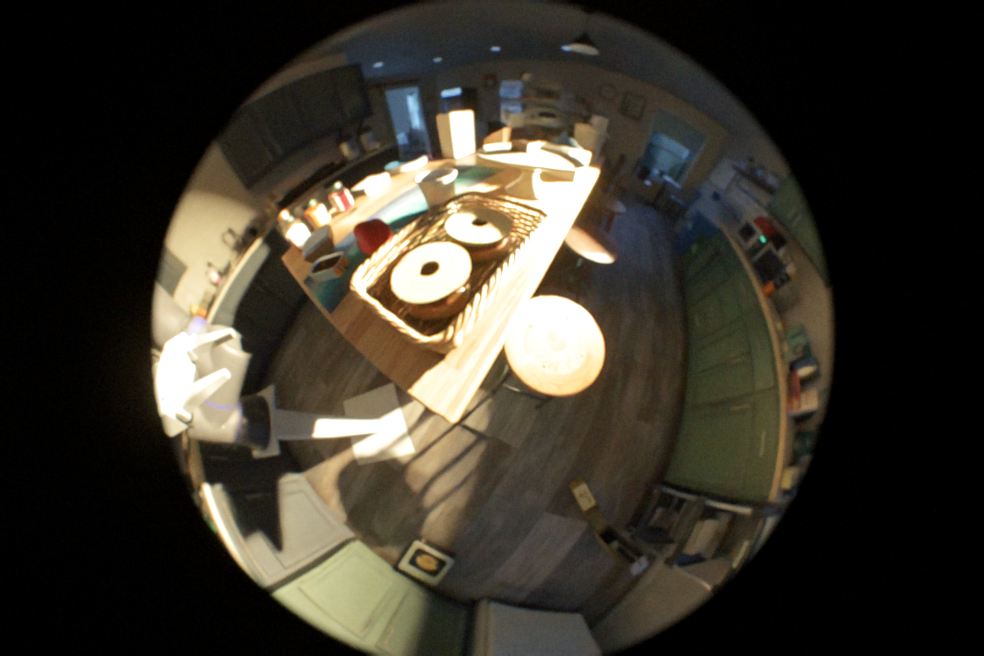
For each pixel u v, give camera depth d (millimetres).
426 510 773
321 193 939
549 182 457
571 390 460
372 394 1057
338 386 1078
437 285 199
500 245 260
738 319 591
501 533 716
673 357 1145
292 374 1090
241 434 158
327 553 312
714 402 634
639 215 2105
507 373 645
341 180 1042
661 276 1525
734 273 648
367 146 1085
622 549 427
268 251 756
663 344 1196
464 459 925
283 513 303
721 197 913
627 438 929
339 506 695
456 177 463
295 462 773
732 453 329
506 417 1028
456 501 811
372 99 1229
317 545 298
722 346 708
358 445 908
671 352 1164
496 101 2058
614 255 706
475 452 944
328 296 277
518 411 1042
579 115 1687
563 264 1515
